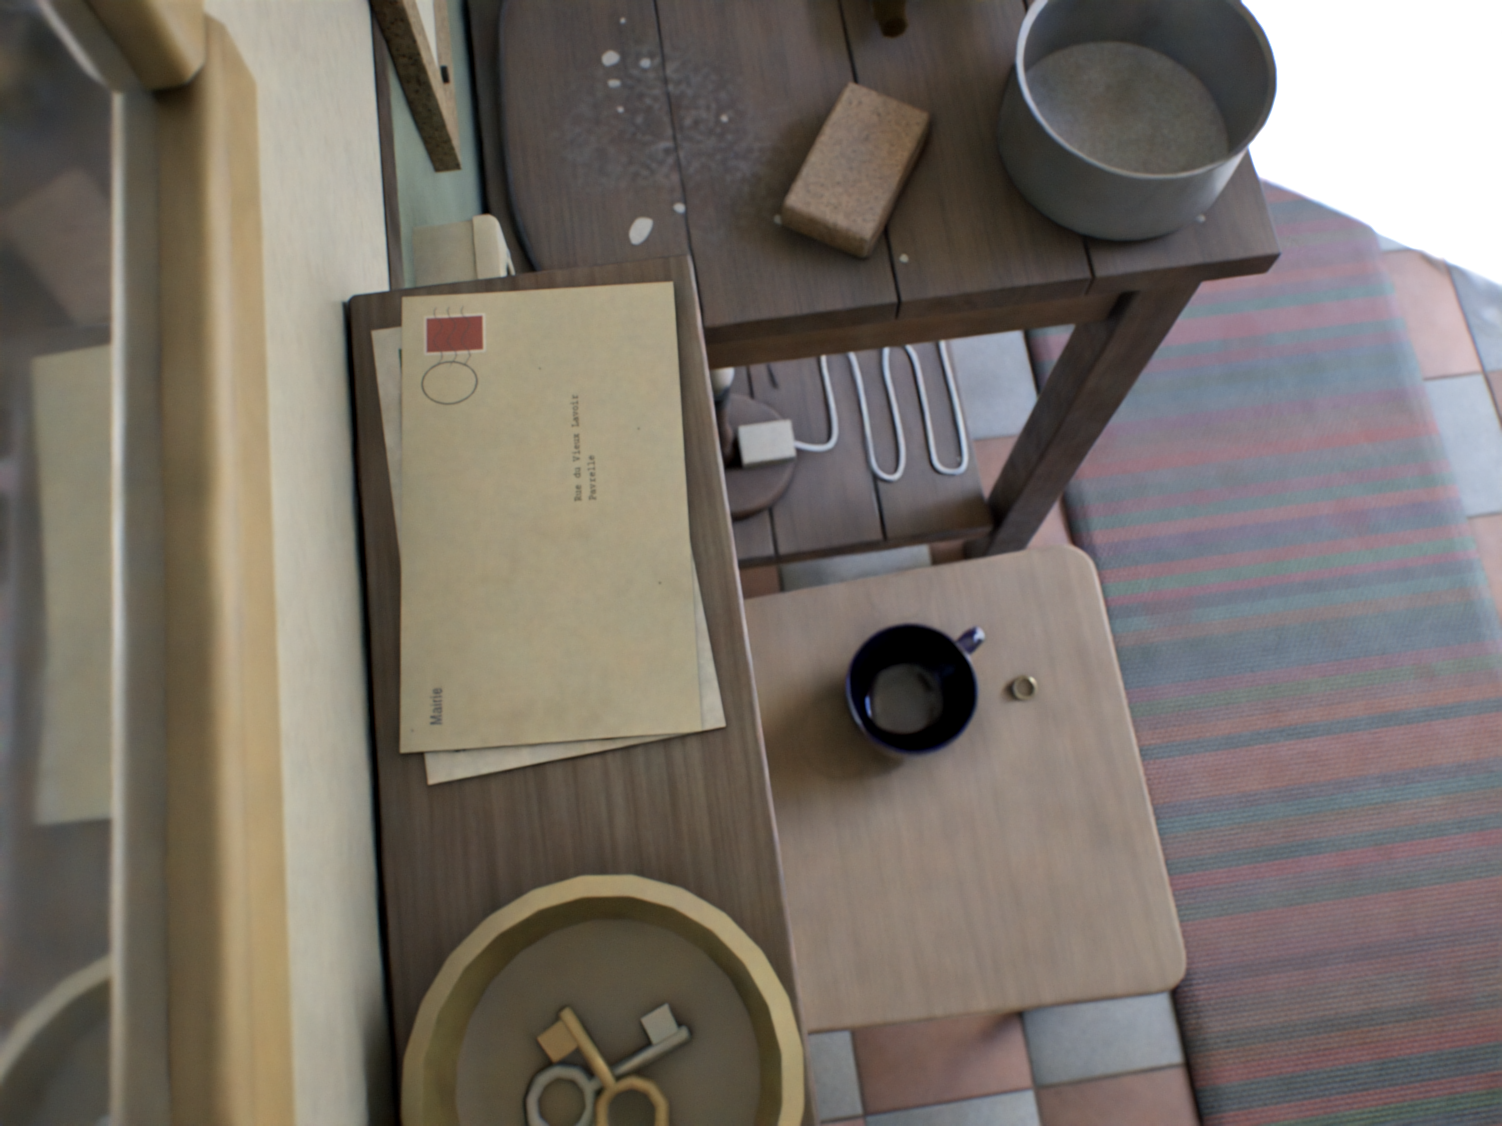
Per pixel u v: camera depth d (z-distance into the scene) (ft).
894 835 3.562
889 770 3.615
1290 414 5.596
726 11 3.028
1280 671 5.255
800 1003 1.255
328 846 1.146
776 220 2.862
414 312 1.454
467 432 1.414
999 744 3.641
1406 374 5.661
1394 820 5.083
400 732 1.314
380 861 1.311
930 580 3.782
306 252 1.346
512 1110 1.197
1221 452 5.539
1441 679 5.254
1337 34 6.221
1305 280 5.794
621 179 2.890
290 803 1.060
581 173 2.893
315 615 1.202
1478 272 5.840
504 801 1.304
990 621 3.748
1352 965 4.917
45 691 0.637
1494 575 5.414
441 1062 1.176
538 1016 1.222
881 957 3.465
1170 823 5.066
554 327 1.452
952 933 3.486
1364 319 5.740
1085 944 3.483
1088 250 2.853
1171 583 5.360
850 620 3.743
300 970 1.029
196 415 0.837
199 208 0.887
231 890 0.760
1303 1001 4.876
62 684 0.656
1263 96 2.699
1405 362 5.679
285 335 1.228
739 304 2.799
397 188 1.899
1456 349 5.725
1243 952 4.926
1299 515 5.459
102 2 0.808
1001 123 2.863
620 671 1.337
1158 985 3.454
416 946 1.261
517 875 1.283
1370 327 5.729
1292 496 5.484
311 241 1.373
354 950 1.181
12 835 0.590
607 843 1.293
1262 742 5.168
